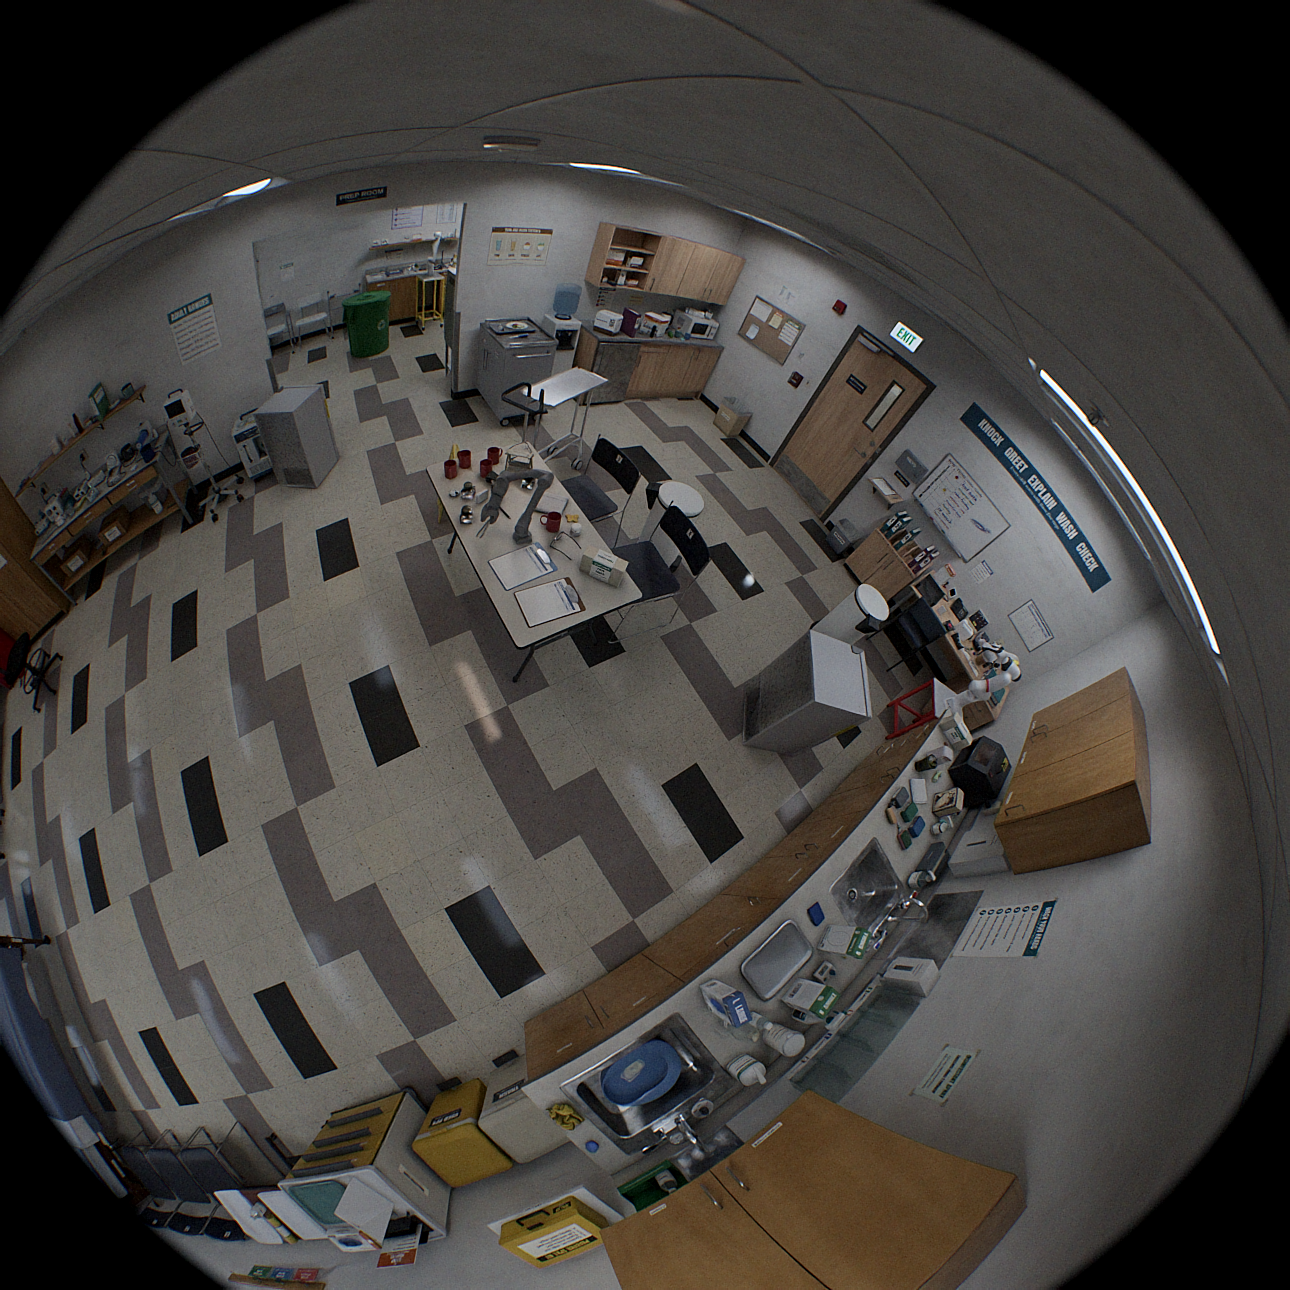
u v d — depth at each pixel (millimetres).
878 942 1518
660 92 149
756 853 2574
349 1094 1182
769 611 3522
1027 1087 411
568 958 1998
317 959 1530
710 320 3945
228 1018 1076
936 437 2886
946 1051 768
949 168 95
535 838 2247
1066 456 1915
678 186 1552
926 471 3097
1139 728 999
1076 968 626
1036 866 1194
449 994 1712
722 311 3944
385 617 2512
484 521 2164
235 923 1397
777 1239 282
